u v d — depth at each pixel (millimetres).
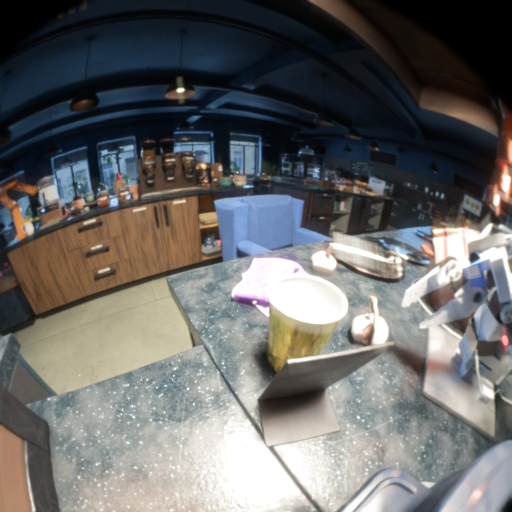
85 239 1493
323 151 6524
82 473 117
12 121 787
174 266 2130
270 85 2487
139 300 1869
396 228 4905
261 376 222
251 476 136
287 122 5360
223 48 1229
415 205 4350
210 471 140
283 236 1464
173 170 1678
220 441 163
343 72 1108
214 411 188
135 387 206
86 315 1685
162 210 1737
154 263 1993
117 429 163
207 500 118
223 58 1512
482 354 122
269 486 127
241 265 438
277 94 2876
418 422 146
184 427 173
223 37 960
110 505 99
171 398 198
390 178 4720
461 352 165
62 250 1412
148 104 3021
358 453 139
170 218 1821
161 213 1748
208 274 408
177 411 187
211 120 5178
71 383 1093
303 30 602
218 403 195
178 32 752
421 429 138
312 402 189
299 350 182
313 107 3346
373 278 403
